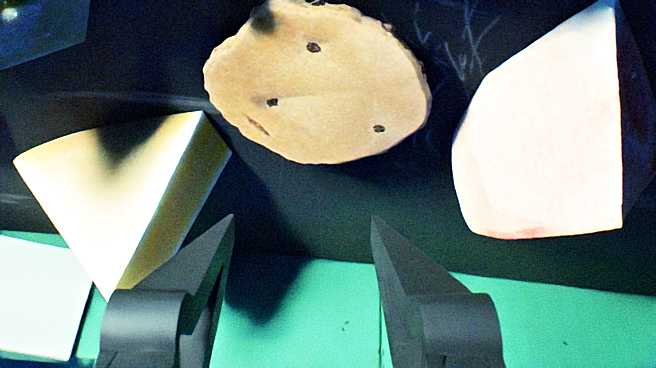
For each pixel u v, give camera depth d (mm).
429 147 453
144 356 220
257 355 493
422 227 502
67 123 464
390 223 502
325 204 495
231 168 479
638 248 497
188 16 402
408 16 391
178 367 226
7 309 494
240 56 390
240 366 488
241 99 408
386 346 500
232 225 294
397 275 252
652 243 492
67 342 489
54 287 509
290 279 527
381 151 421
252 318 508
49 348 485
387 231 281
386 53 380
